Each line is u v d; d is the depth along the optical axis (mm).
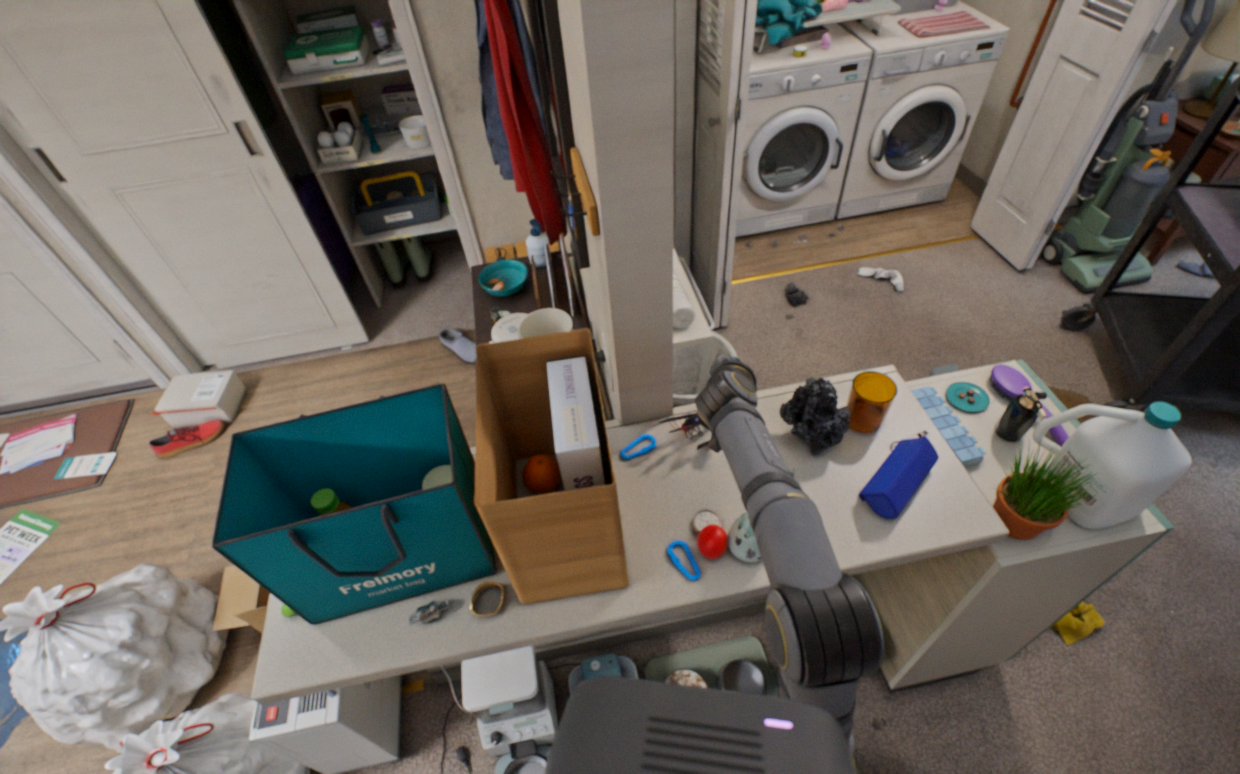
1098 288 2476
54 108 1964
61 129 2013
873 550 1075
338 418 994
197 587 1935
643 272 1013
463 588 1086
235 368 2858
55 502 2426
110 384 2755
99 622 1654
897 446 1176
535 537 893
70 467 2522
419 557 991
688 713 306
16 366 2597
